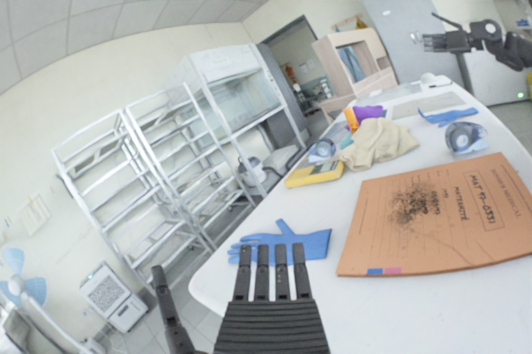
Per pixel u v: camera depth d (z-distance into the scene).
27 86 0.960
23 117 0.973
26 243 0.937
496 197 0.178
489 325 0.083
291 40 5.771
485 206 0.184
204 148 2.409
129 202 1.802
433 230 0.221
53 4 0.563
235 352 0.100
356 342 0.166
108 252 1.577
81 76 1.453
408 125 0.562
